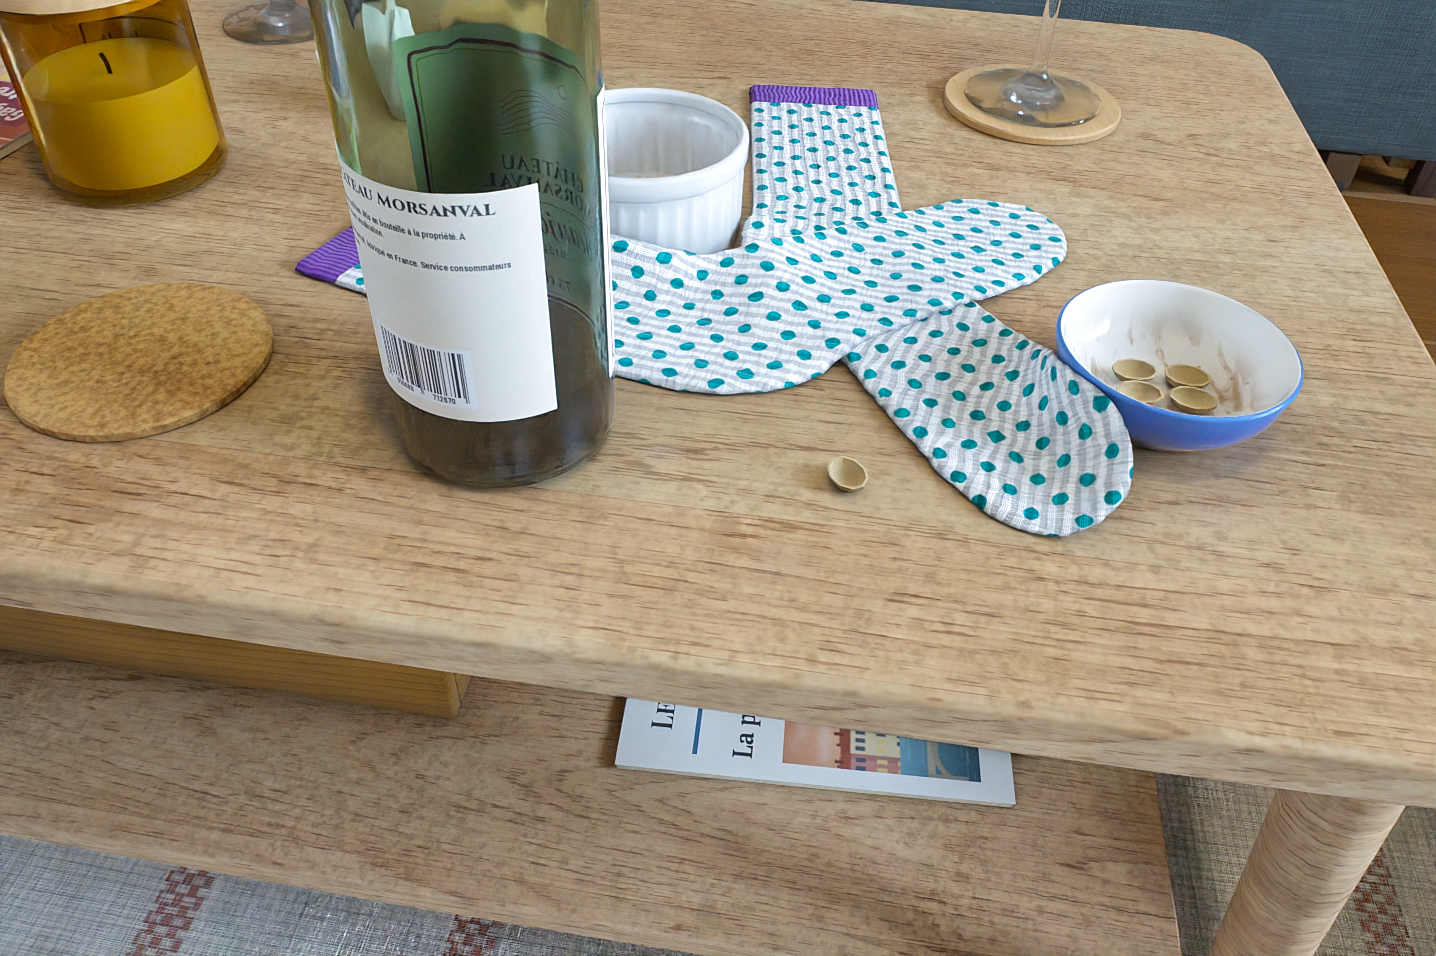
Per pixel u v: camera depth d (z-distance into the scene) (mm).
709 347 422
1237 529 363
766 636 325
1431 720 309
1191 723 306
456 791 576
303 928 682
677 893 539
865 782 581
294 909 691
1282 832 390
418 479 371
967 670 318
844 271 457
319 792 573
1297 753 303
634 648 321
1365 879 724
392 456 379
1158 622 333
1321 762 303
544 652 323
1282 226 513
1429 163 1409
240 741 595
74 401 388
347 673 594
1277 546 358
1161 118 596
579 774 586
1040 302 460
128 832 553
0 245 472
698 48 648
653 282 446
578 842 557
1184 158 561
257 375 407
